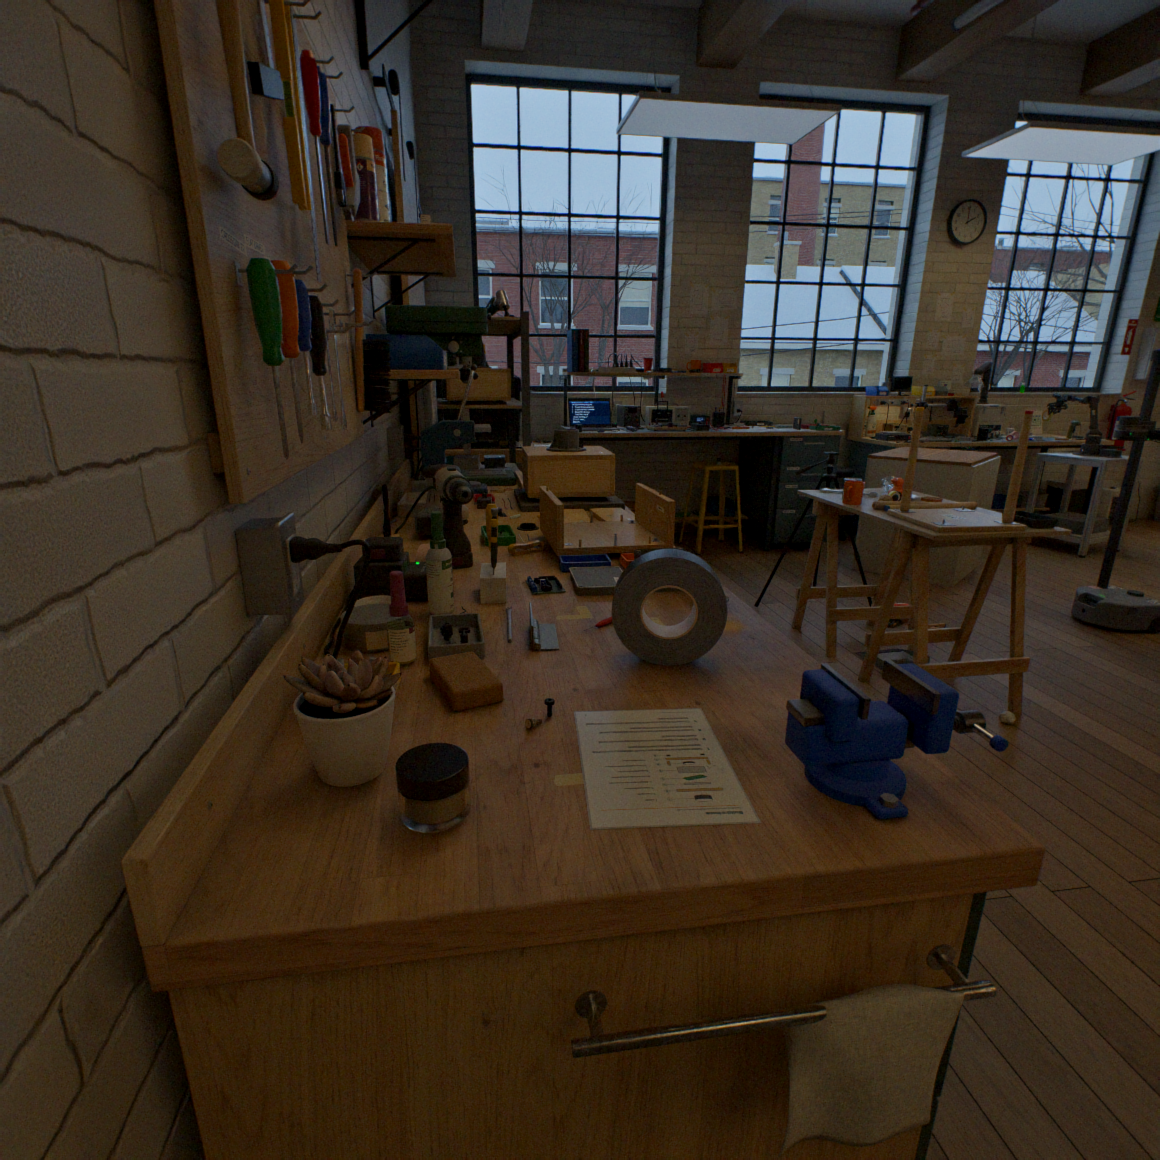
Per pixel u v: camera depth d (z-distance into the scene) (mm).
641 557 886
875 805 587
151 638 550
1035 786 2185
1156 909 1680
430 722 744
